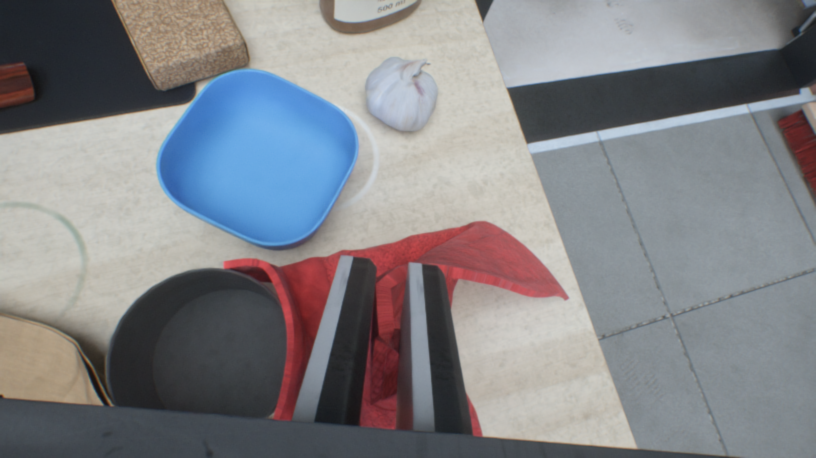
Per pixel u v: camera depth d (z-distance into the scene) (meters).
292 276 0.278
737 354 1.244
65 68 0.294
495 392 0.293
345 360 0.073
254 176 0.296
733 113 1.488
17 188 0.272
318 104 0.280
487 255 0.243
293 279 0.278
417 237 0.300
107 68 0.299
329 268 0.287
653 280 1.258
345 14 0.323
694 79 1.492
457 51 0.362
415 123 0.309
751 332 1.271
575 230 1.255
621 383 1.157
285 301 0.219
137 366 0.235
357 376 0.072
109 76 0.298
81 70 0.295
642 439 1.127
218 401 0.257
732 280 1.308
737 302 1.290
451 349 0.080
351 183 0.314
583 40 1.452
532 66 1.384
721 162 1.421
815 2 1.701
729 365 1.230
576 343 0.312
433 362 0.076
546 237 0.331
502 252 0.255
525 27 1.422
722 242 1.338
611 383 0.309
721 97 1.492
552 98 1.360
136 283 0.270
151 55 0.279
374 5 0.322
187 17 0.291
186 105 0.307
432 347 0.079
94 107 0.290
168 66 0.282
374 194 0.315
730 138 1.456
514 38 1.401
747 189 1.411
